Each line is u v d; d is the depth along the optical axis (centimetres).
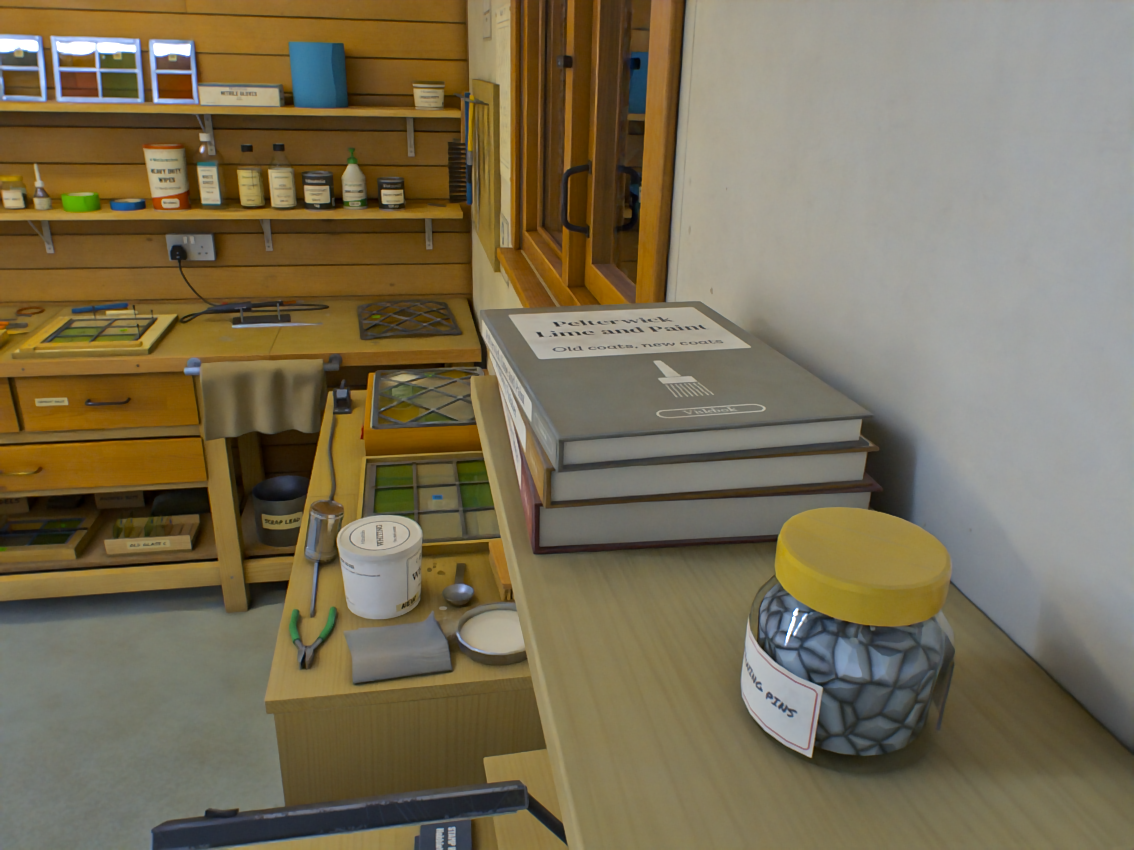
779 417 39.6
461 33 293.0
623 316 54.9
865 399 45.8
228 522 279.8
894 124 42.0
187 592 302.2
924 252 40.0
